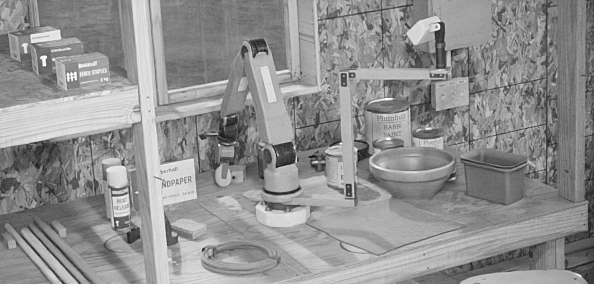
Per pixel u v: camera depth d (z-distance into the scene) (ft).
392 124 13.848
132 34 9.623
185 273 10.984
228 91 12.611
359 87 14.756
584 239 17.006
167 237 11.713
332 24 14.396
